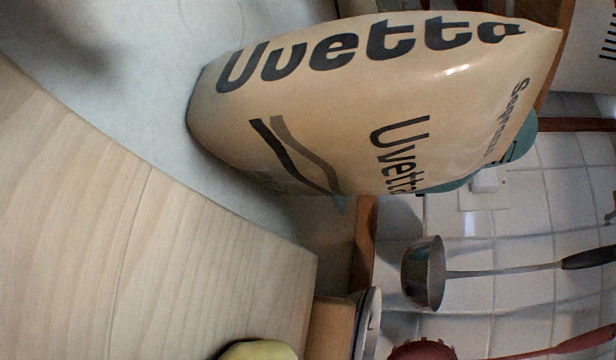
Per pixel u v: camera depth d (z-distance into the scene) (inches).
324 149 3.49
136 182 2.24
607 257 5.32
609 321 4.64
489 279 9.95
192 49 3.84
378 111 2.66
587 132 9.63
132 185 2.19
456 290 10.50
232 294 3.46
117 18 2.44
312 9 9.40
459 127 2.88
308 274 6.02
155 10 3.01
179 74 3.62
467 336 9.14
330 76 2.74
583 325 5.80
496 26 2.03
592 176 8.67
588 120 9.34
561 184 9.77
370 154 3.45
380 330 11.14
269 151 3.77
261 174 4.87
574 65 7.95
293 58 3.05
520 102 2.94
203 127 3.64
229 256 3.50
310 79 2.84
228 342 3.22
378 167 3.85
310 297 6.07
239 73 3.38
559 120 10.55
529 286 8.71
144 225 2.29
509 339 7.99
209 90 3.54
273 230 6.14
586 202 8.46
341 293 11.35
